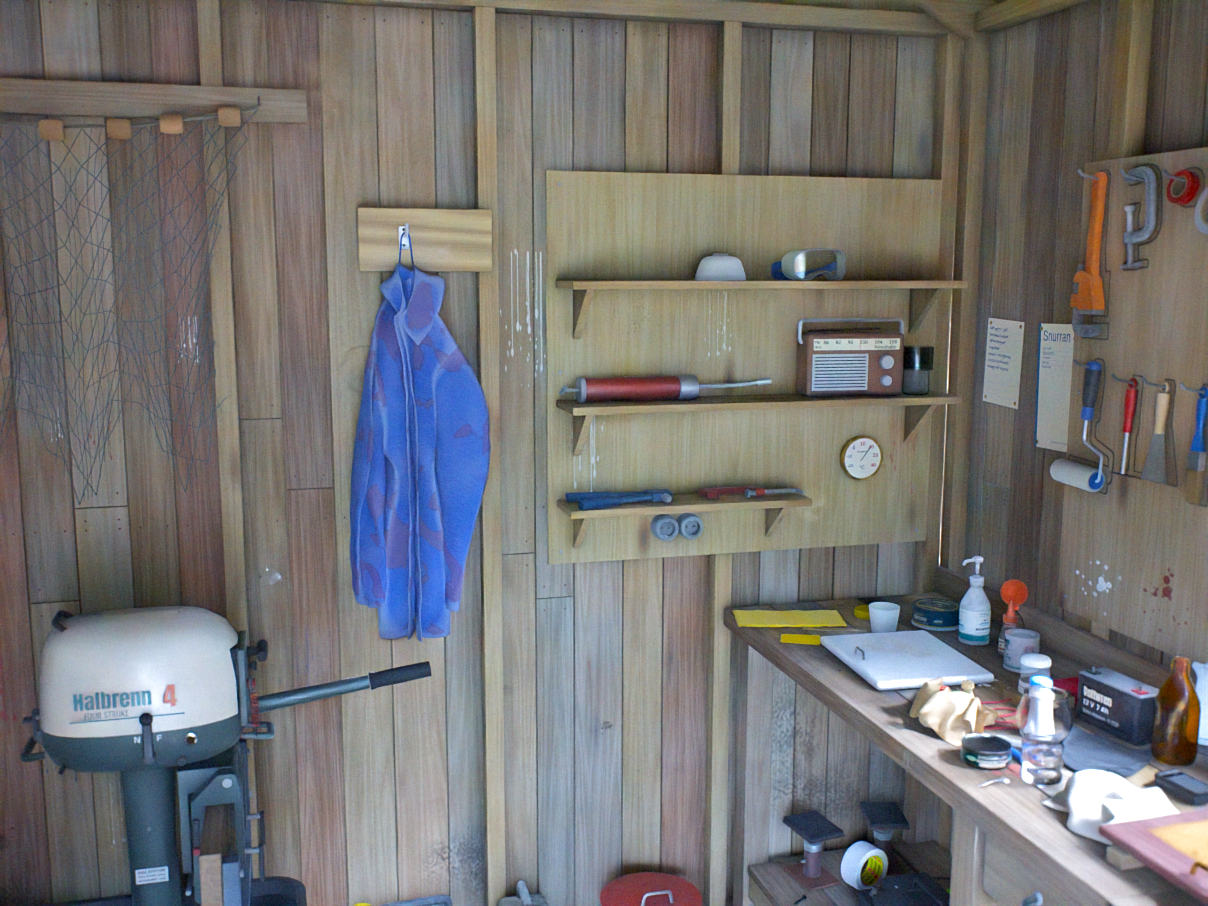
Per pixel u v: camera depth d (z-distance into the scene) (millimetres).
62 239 2556
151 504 2687
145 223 2596
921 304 2976
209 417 2689
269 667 2811
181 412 2672
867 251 2982
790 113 2941
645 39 2820
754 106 2915
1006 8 2802
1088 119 2606
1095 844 1780
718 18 2808
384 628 2757
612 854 3117
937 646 2638
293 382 2726
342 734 2892
